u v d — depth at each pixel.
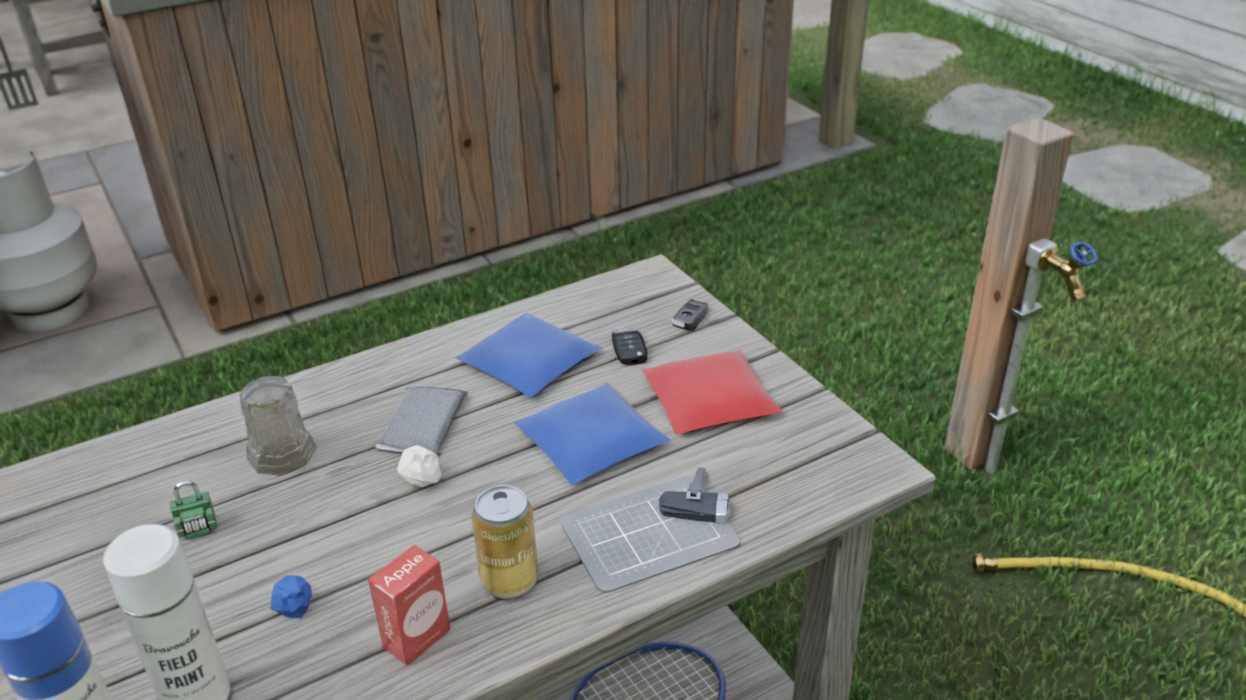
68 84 4.490
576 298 1.737
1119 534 2.332
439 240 3.218
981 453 2.499
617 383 1.558
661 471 1.407
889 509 1.370
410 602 1.134
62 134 4.101
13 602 0.961
